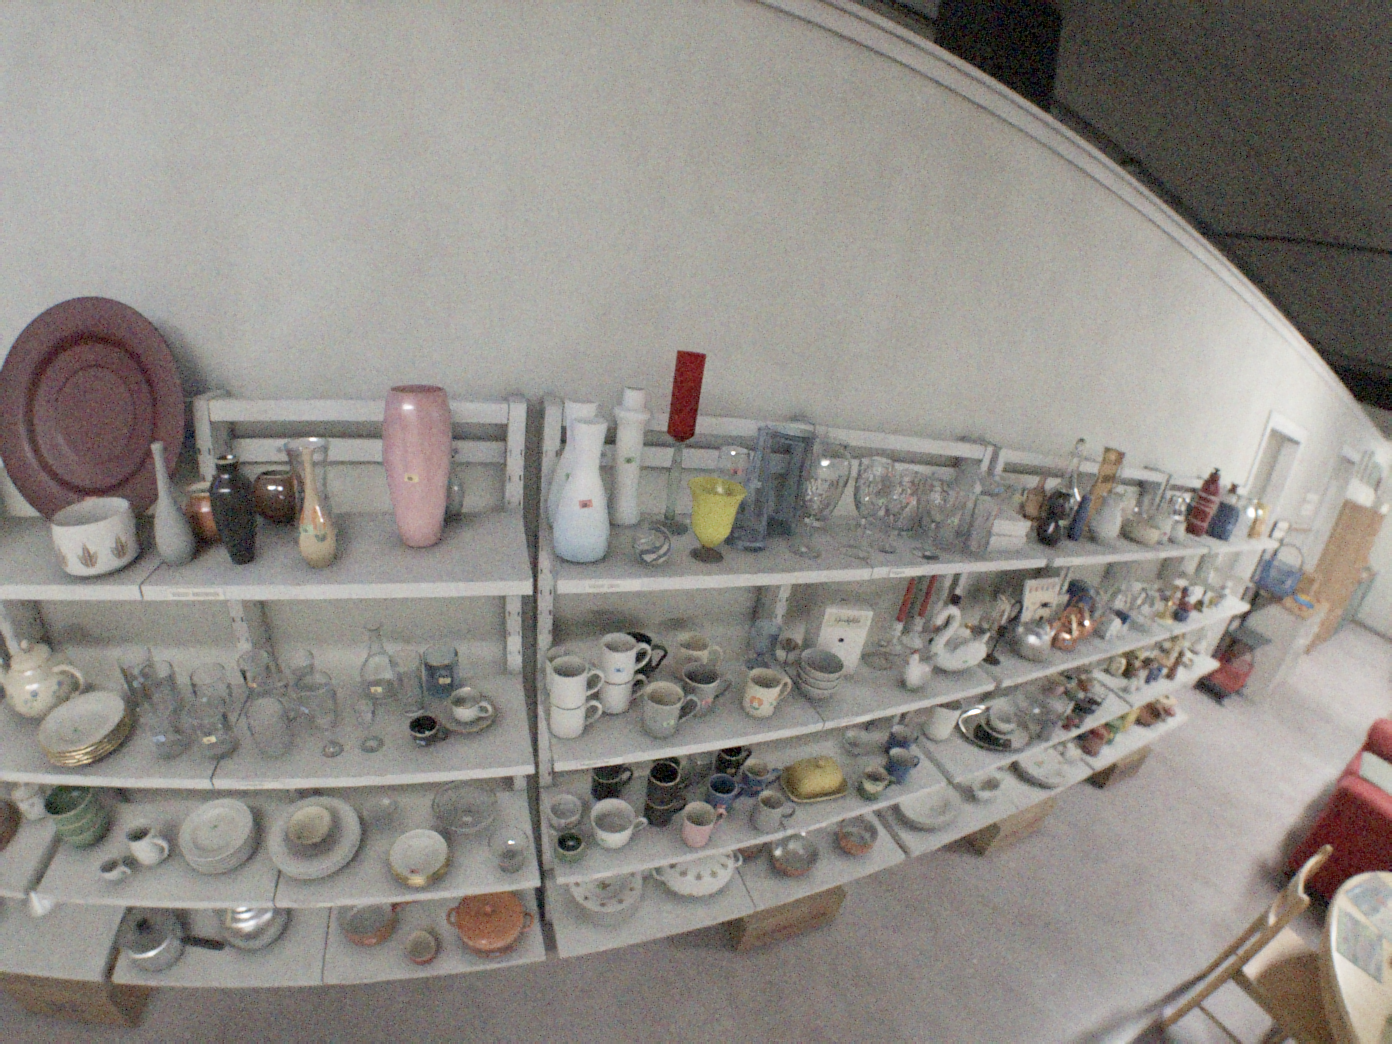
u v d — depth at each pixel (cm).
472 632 122.3
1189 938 162.3
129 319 64.8
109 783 66.2
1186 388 188.7
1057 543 136.5
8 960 69.4
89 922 89.4
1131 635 181.0
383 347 92.1
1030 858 207.4
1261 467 305.9
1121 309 155.3
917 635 155.6
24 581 51.8
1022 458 149.9
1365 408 467.8
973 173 117.6
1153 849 209.6
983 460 143.8
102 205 61.5
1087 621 169.2
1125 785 252.8
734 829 133.1
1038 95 165.8
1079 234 136.6
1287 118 147.9
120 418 69.0
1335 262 251.1
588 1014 136.4
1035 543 137.3
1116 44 158.3
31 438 61.2
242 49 61.1
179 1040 92.5
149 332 66.7
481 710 105.2
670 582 89.6
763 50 91.2
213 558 69.3
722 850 128.1
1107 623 173.2
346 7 64.6
